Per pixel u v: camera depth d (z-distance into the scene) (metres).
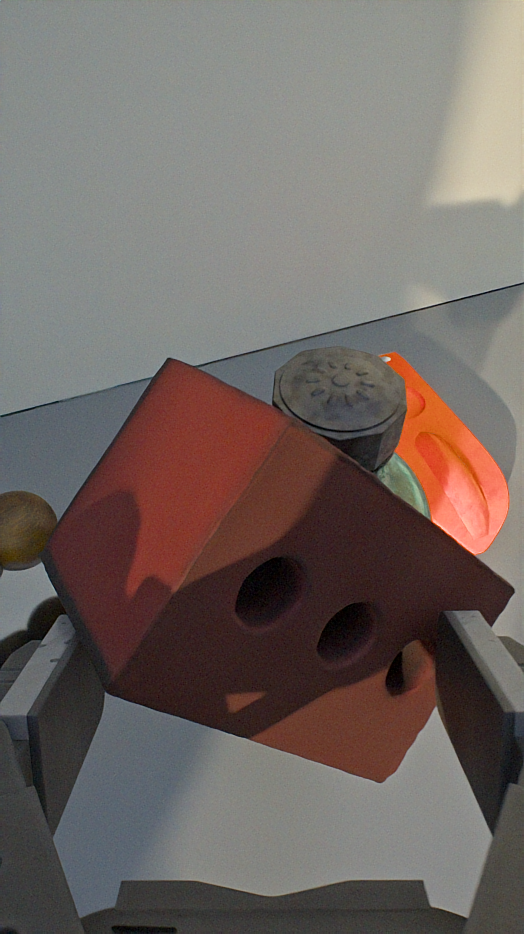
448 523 0.354
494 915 0.057
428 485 0.363
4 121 0.321
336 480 0.109
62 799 0.109
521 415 0.449
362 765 0.139
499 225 0.492
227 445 0.109
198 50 0.331
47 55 0.308
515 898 0.058
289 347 0.492
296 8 0.334
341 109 0.381
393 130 0.403
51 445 0.427
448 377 0.473
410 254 0.479
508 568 0.371
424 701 0.142
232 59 0.340
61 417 0.444
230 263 0.427
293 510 0.107
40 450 0.425
